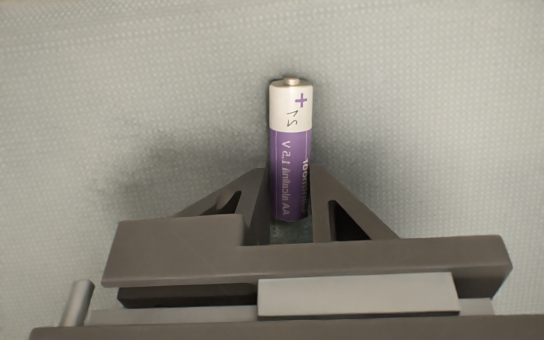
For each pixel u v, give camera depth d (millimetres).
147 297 99
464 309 86
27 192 158
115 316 95
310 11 134
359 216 124
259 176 136
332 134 149
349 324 79
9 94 143
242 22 135
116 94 143
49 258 169
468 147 151
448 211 162
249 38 136
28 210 161
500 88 143
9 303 178
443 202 160
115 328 85
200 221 99
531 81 142
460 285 91
